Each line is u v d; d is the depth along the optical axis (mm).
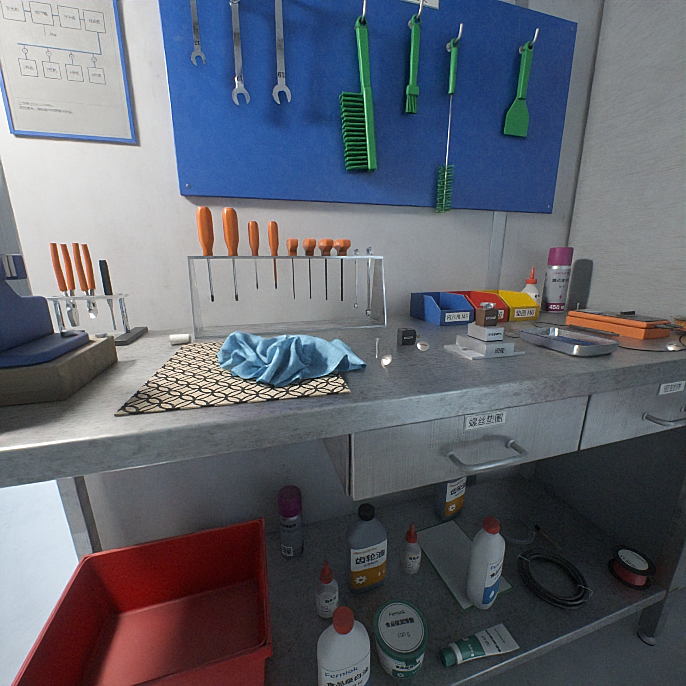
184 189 720
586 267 1016
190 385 413
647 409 578
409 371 470
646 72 822
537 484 1172
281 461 969
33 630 876
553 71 906
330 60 741
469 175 909
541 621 721
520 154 939
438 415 403
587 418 535
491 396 421
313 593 789
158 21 647
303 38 716
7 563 1075
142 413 342
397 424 389
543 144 953
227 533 782
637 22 831
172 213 736
